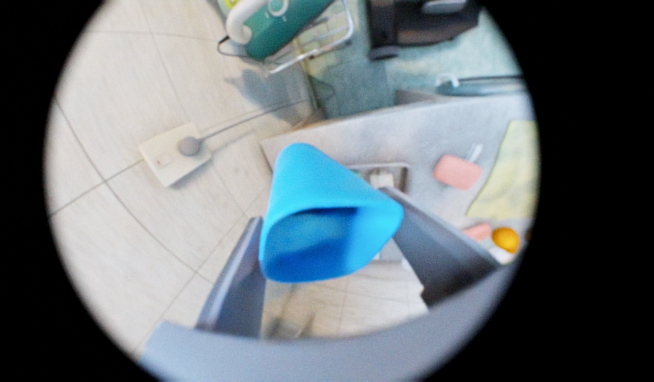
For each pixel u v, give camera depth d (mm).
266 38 242
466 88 302
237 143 378
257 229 71
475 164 187
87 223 99
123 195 148
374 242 64
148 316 130
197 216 258
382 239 59
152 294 149
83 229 94
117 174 143
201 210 268
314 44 854
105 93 123
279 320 424
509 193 156
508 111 117
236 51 381
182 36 227
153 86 190
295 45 846
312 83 1026
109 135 134
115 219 133
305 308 444
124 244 136
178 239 215
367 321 333
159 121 204
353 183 55
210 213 286
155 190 193
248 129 420
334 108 1066
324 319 388
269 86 539
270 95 541
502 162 151
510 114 116
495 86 217
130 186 158
